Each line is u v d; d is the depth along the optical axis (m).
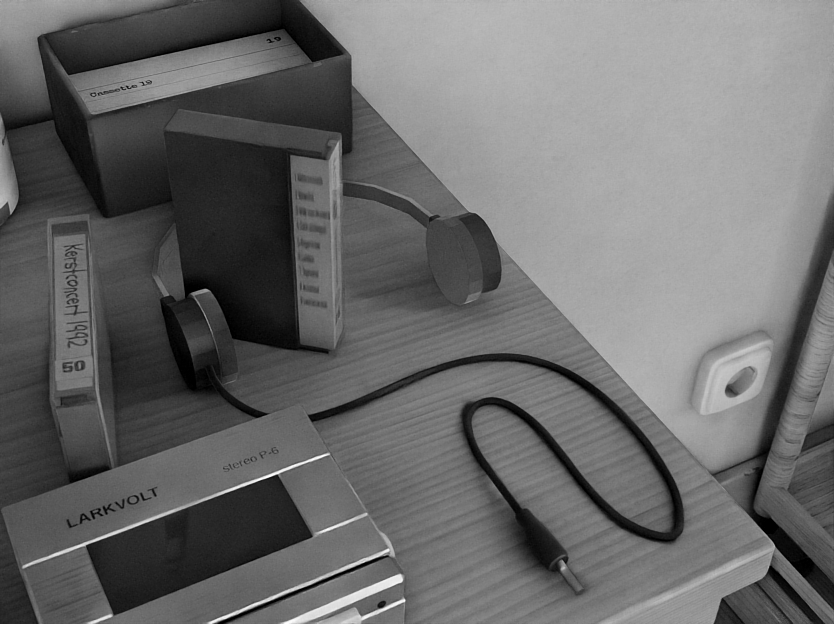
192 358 0.507
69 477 0.457
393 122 0.840
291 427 0.471
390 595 0.425
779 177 1.091
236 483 0.450
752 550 0.477
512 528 0.482
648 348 1.156
